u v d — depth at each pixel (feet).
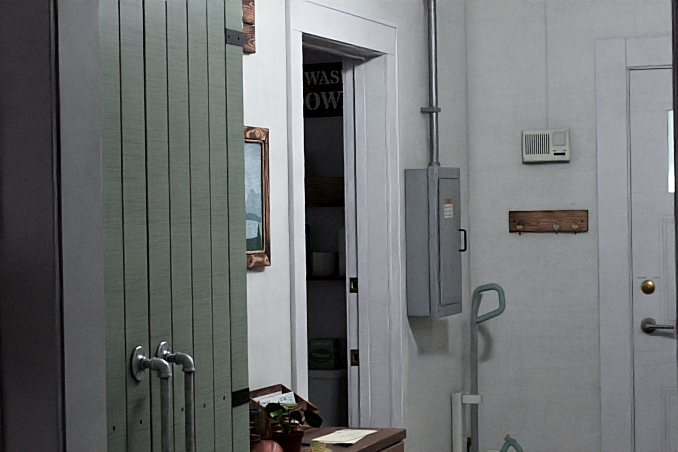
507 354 24.661
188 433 11.080
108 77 10.488
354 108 21.196
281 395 16.907
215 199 12.017
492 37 24.652
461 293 22.775
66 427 8.476
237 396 12.329
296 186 17.997
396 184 21.318
